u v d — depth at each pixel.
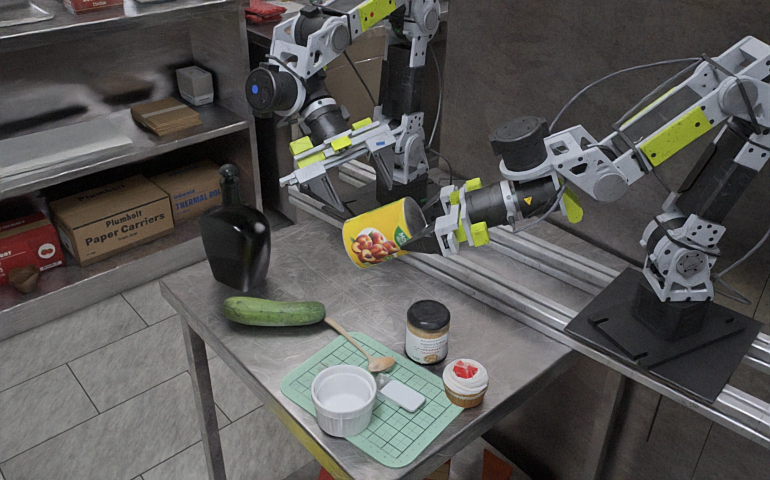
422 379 1.010
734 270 1.141
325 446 0.905
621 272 1.175
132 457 1.990
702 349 1.008
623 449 1.475
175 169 2.940
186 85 2.772
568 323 1.056
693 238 0.925
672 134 0.844
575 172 0.923
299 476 1.701
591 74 1.226
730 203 0.901
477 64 1.427
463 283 1.193
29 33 2.019
